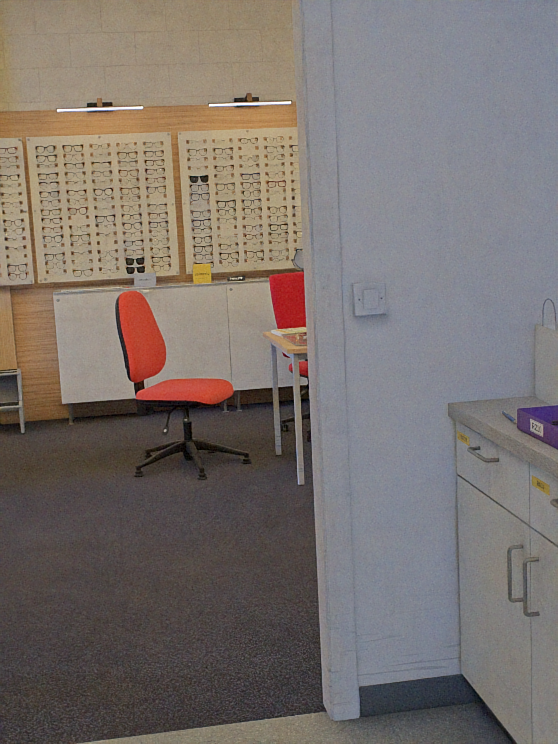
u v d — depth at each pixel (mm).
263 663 3349
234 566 4271
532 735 2457
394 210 2771
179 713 3043
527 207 2831
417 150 2756
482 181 2799
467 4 2720
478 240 2822
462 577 2873
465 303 2842
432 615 2966
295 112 7542
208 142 7353
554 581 2258
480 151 2785
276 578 4109
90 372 7278
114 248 7356
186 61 7379
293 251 7572
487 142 2785
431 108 2746
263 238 7521
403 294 2809
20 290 7408
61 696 3189
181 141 7321
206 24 7363
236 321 7395
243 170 7424
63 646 3560
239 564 4292
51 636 3650
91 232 7313
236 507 5113
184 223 7411
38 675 3344
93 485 5666
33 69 7216
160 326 7311
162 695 3162
